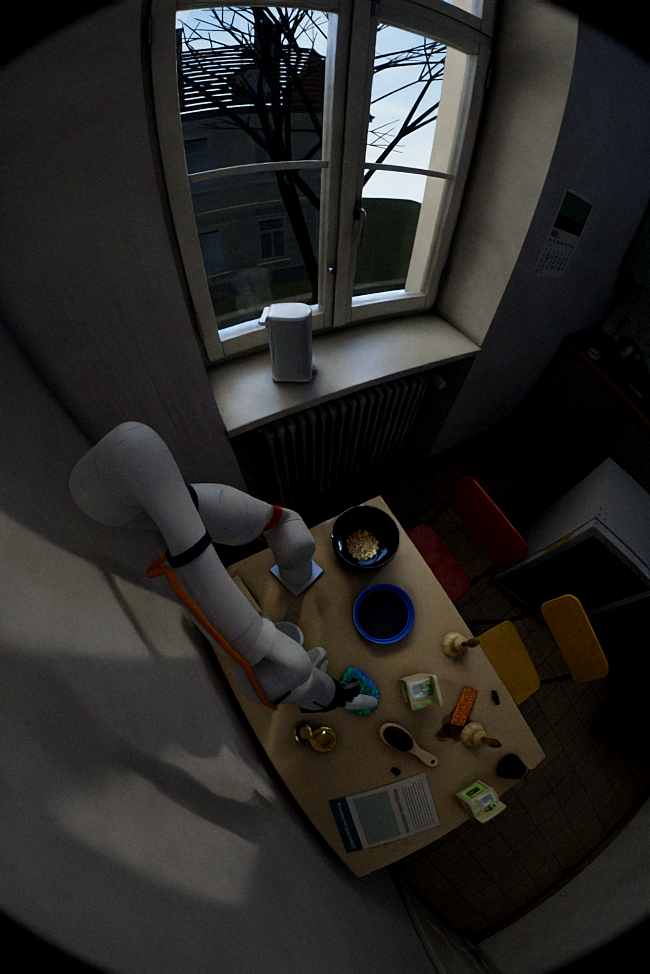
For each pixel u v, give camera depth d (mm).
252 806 454
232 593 335
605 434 1534
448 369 1436
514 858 759
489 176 676
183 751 402
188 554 296
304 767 649
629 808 736
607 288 1226
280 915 184
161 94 247
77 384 537
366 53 260
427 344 1168
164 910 87
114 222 333
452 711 732
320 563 952
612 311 1454
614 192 580
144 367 609
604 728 1056
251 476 1539
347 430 1376
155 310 518
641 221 760
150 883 116
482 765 637
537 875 626
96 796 173
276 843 397
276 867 316
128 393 636
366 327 1205
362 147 559
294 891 273
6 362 339
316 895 300
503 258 862
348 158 575
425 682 697
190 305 817
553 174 509
